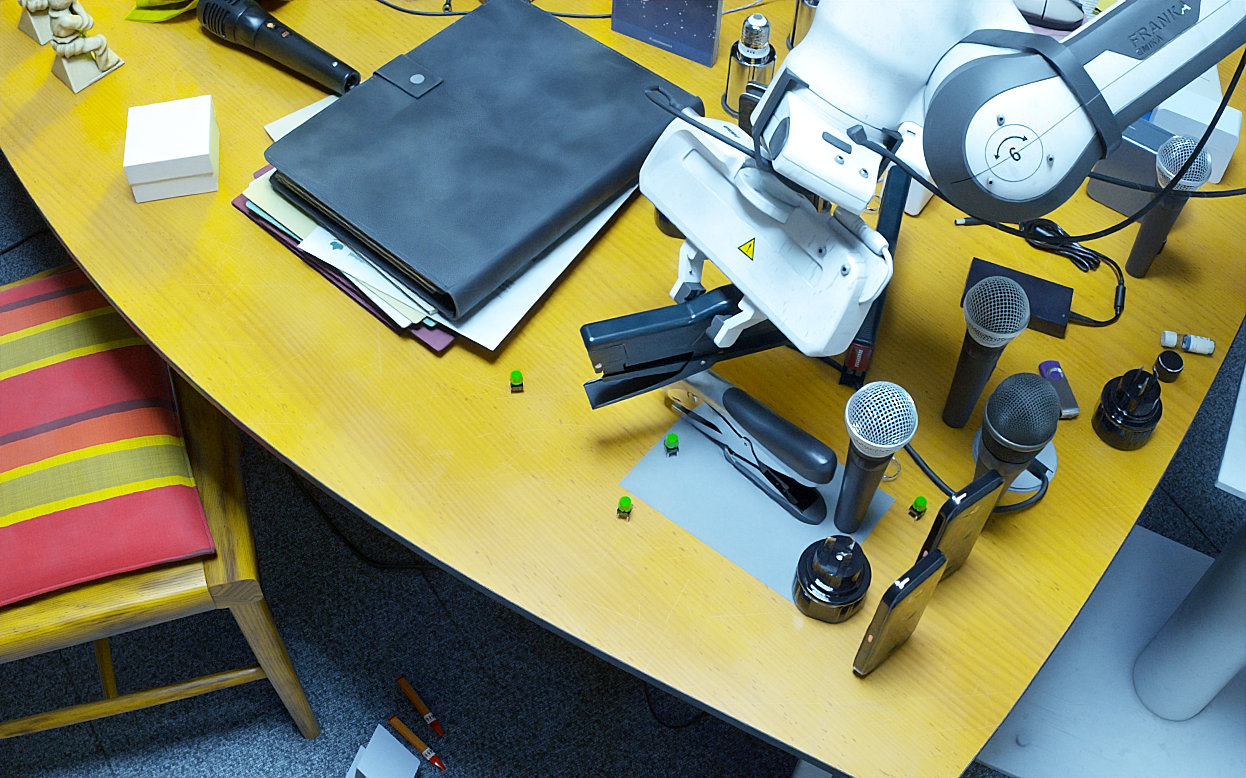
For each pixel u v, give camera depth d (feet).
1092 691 5.656
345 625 5.820
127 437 4.435
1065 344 3.736
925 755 3.015
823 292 2.836
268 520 6.117
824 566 3.098
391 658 5.735
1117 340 3.751
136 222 3.922
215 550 4.299
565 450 3.485
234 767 5.409
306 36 4.436
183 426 4.645
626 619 3.208
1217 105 4.042
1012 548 3.343
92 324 4.704
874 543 3.345
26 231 7.143
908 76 2.687
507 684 5.683
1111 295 3.850
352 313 3.732
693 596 3.248
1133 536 6.125
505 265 3.584
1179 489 6.333
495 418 3.538
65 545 4.200
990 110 2.397
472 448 3.481
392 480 3.418
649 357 3.177
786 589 3.263
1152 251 3.783
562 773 5.454
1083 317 3.756
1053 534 3.368
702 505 3.398
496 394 3.583
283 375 3.602
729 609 3.230
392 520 3.349
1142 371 3.459
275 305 3.743
